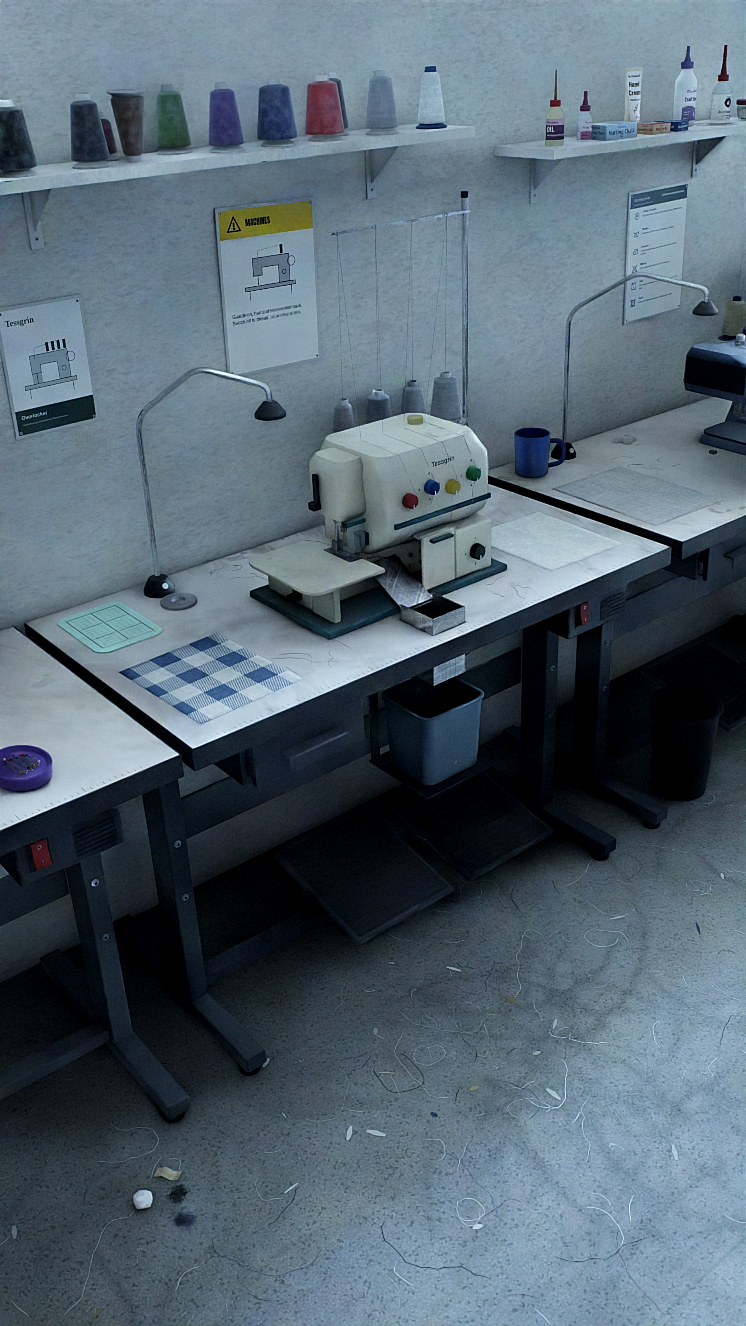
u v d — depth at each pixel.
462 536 2.220
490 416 2.790
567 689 3.348
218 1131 2.110
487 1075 2.196
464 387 2.605
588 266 2.823
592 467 2.813
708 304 2.557
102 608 2.234
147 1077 2.153
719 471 2.754
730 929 2.515
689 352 2.753
